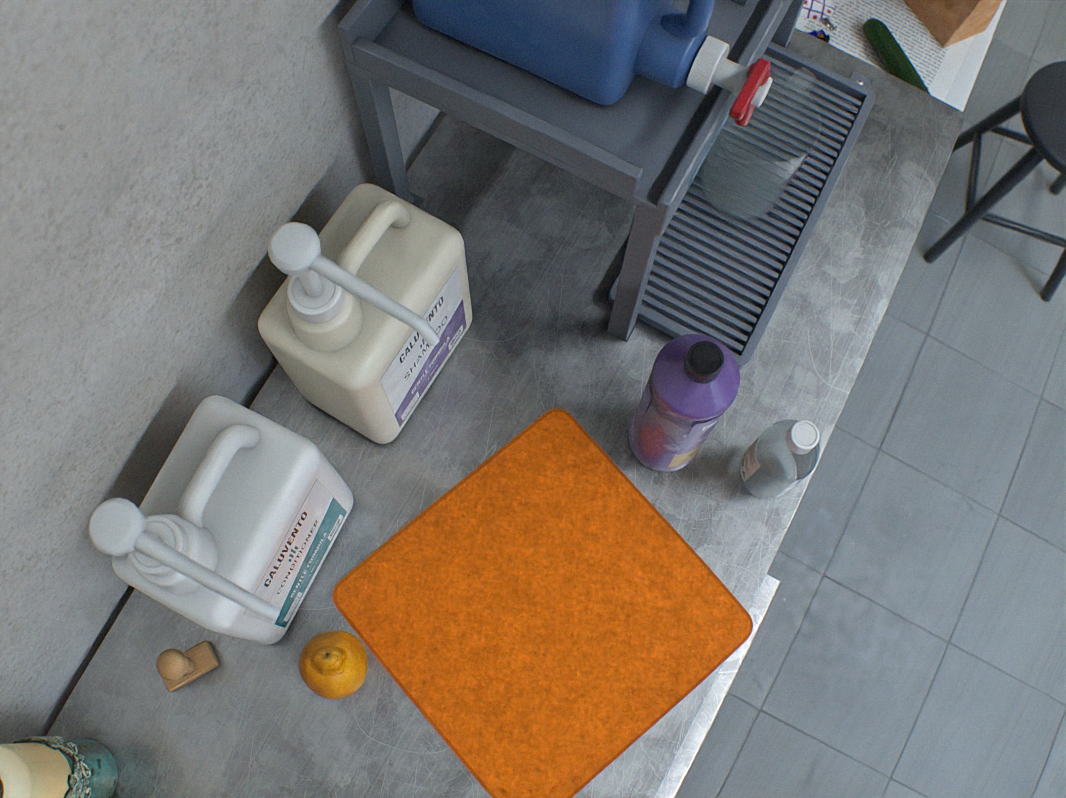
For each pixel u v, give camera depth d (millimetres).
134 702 964
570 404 1069
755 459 969
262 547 806
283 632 964
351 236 888
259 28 742
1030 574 1912
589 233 1133
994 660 1859
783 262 1120
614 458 1051
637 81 841
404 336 879
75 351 727
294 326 831
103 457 843
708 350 821
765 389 1077
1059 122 1731
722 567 1016
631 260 909
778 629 1878
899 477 1974
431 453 1050
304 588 967
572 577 1010
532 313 1101
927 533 1938
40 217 613
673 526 1029
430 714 966
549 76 815
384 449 1051
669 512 1034
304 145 914
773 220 1119
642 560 1015
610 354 1087
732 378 850
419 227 892
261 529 806
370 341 857
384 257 882
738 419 1066
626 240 1131
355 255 832
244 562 798
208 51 696
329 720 964
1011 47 2325
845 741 1812
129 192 694
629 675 980
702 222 1135
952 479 1974
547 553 1017
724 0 871
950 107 1199
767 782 1788
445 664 981
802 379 1081
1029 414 2020
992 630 1877
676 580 1009
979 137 2043
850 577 1910
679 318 1080
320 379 889
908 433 2003
